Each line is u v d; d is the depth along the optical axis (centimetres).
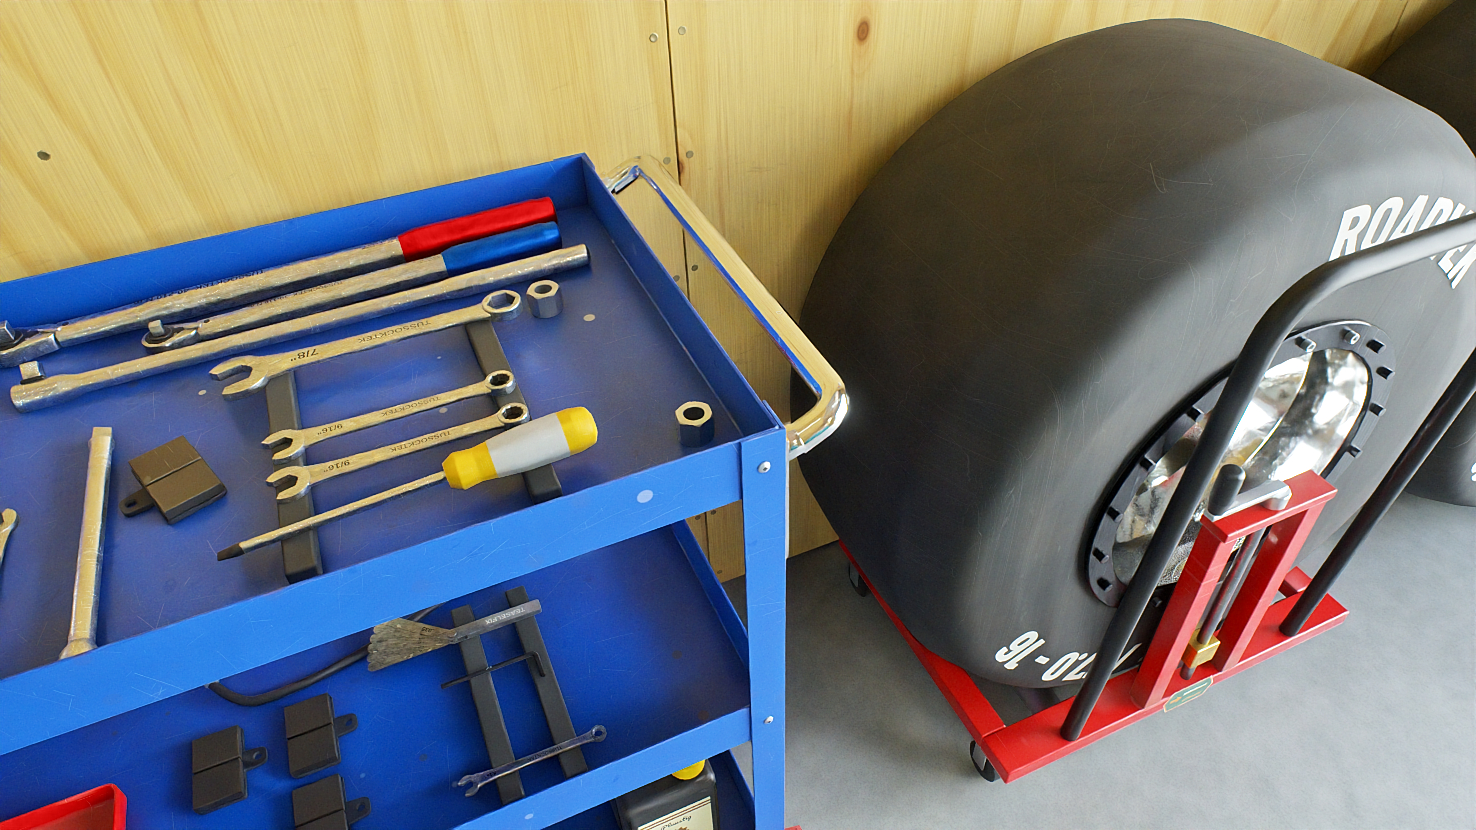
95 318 86.1
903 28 112.9
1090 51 106.1
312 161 94.5
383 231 95.9
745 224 120.6
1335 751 138.5
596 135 105.1
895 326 104.0
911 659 152.4
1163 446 102.2
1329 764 137.0
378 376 81.9
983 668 120.1
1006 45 120.4
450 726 94.2
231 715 95.9
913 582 109.9
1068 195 94.0
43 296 86.6
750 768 139.4
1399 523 170.3
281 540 65.8
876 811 134.0
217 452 75.3
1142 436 101.3
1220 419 87.0
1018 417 93.3
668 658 99.3
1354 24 144.4
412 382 81.1
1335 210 90.2
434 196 95.9
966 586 105.4
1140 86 98.9
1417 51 139.4
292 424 75.1
